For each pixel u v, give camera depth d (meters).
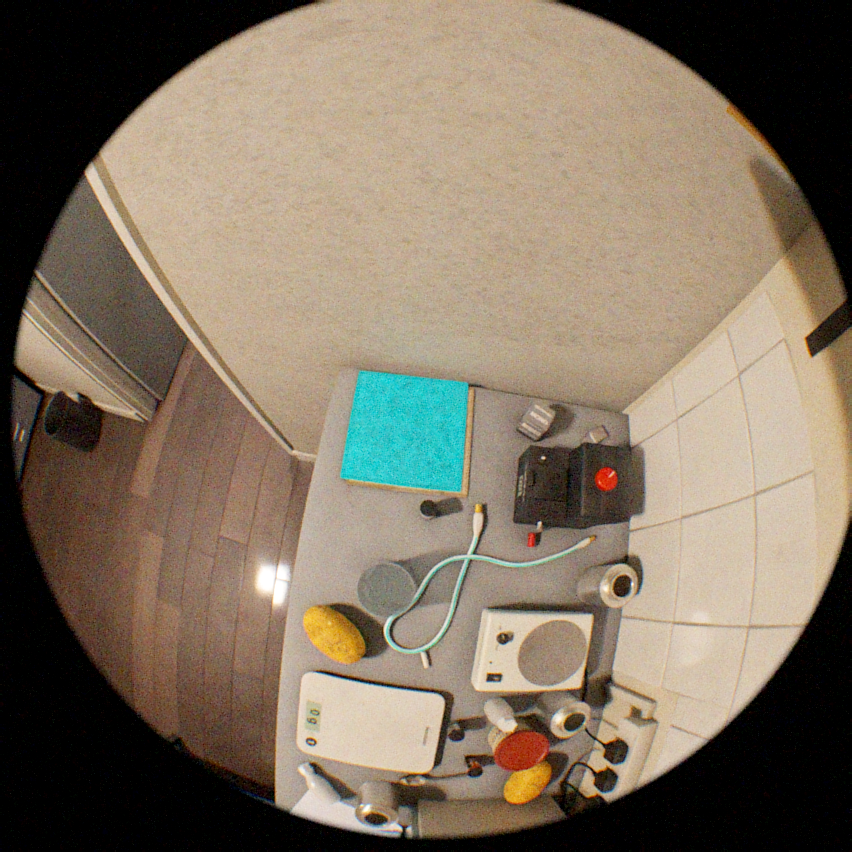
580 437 0.653
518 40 0.173
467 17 0.159
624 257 0.369
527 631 0.478
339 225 0.393
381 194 0.348
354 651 0.450
